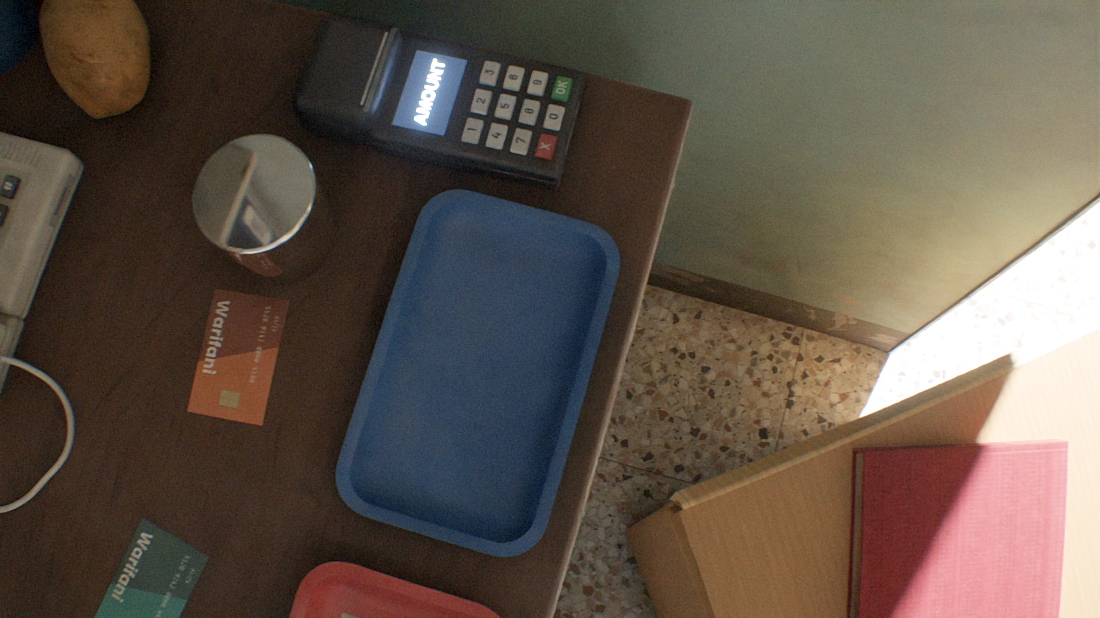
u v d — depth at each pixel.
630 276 0.676
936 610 0.818
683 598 1.006
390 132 0.673
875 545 0.816
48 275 0.685
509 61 0.685
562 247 0.673
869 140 0.883
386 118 0.675
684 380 1.449
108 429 0.656
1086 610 0.860
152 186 0.700
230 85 0.719
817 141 0.916
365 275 0.680
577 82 0.680
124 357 0.669
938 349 1.452
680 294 1.480
